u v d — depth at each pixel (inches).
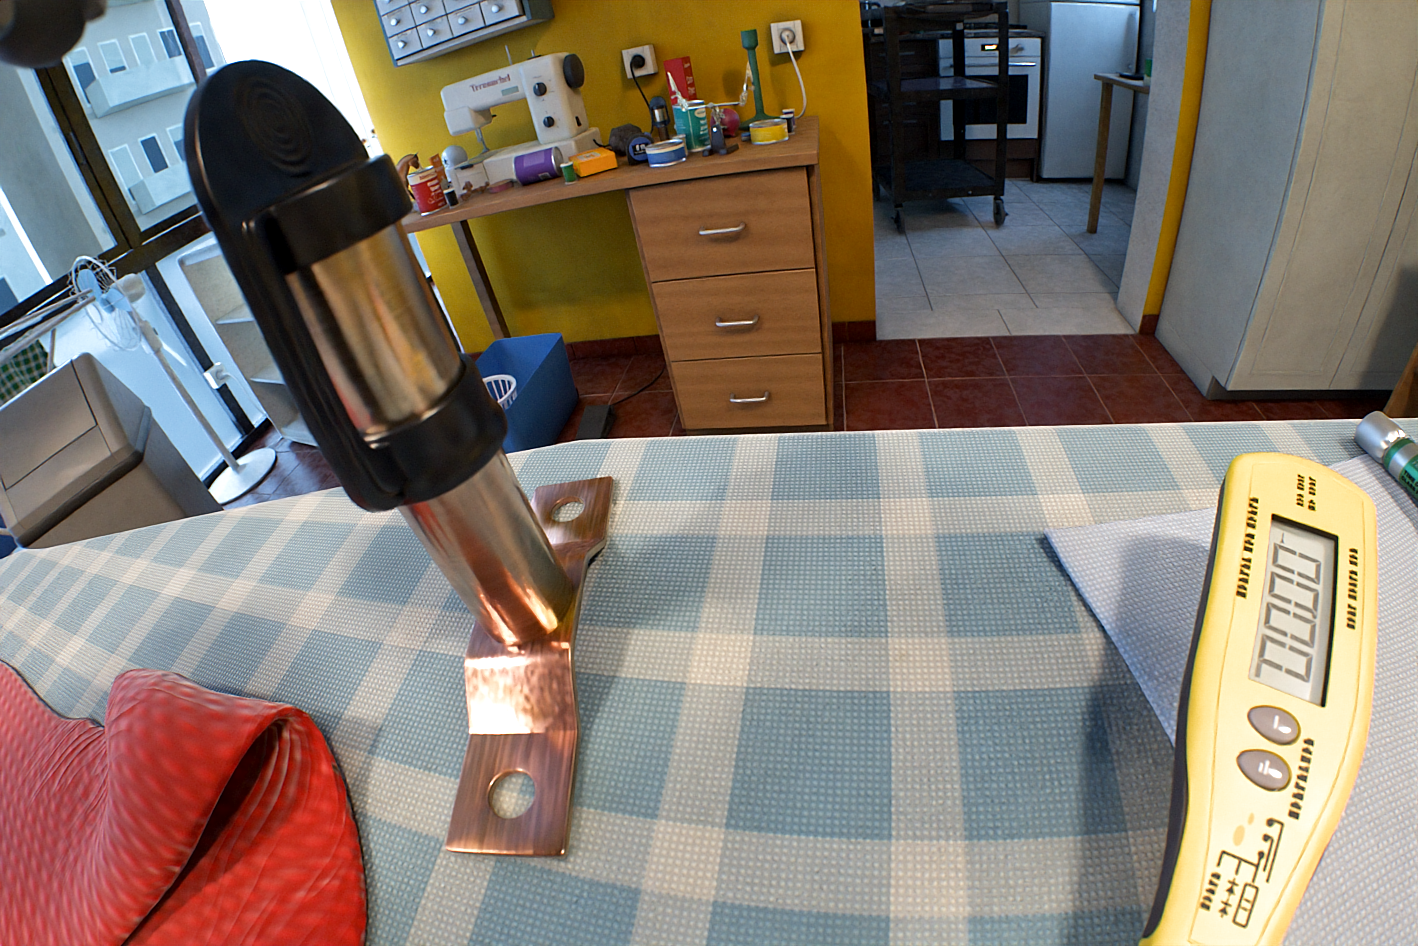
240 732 3.98
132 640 6.21
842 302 73.32
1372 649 2.58
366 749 4.72
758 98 53.38
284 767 4.34
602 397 75.93
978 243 97.18
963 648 4.67
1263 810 2.33
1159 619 4.34
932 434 6.93
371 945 3.30
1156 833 3.10
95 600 7.05
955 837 3.50
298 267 2.60
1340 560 3.04
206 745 3.81
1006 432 6.71
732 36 54.74
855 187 63.48
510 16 50.01
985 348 70.09
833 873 3.48
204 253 60.66
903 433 7.08
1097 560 4.97
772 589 5.57
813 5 51.36
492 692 4.75
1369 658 2.55
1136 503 5.45
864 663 4.76
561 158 51.67
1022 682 4.30
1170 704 3.76
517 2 49.32
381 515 7.54
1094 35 97.63
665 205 47.24
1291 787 2.33
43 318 50.84
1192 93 47.55
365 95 63.05
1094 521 5.40
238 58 72.56
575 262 75.65
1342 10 26.36
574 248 74.31
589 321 81.42
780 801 3.97
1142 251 63.55
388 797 4.32
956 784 3.80
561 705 4.66
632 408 72.57
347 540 7.23
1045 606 4.80
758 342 54.53
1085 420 56.33
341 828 3.98
